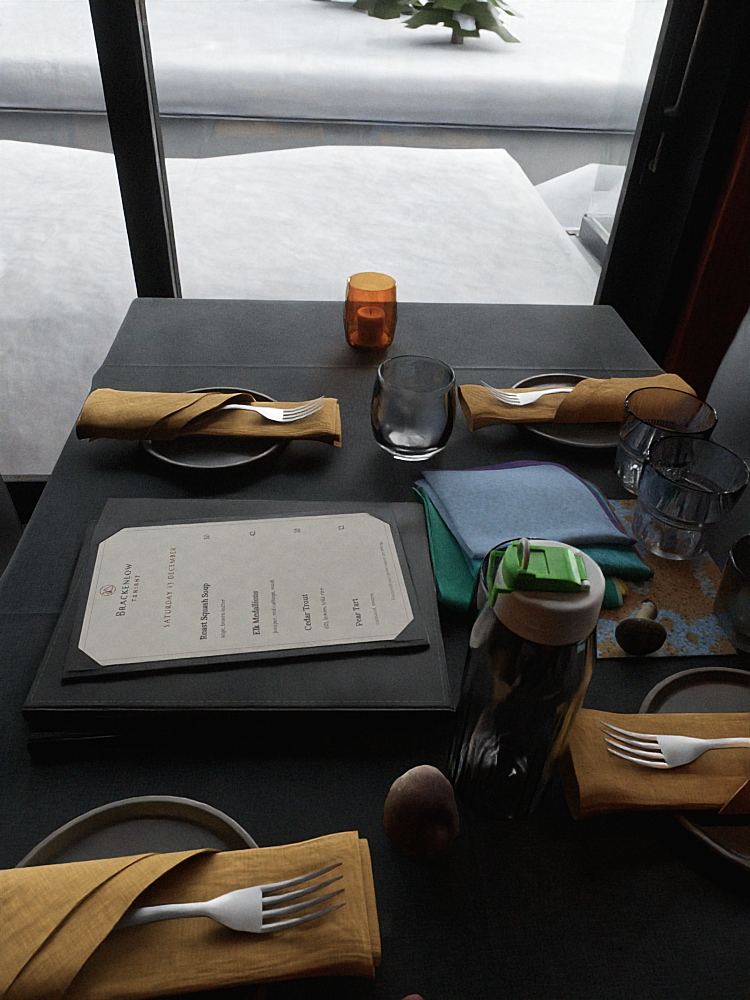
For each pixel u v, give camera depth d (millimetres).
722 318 1349
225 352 975
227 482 753
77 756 503
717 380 1164
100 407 769
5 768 494
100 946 385
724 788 475
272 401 846
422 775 456
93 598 578
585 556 397
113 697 512
